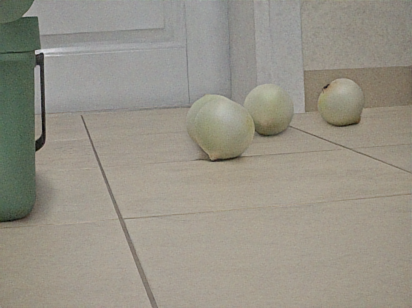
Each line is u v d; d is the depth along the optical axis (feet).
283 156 3.797
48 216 2.770
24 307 1.831
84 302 1.852
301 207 2.720
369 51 5.718
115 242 2.381
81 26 6.233
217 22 6.387
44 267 2.151
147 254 2.240
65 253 2.283
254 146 4.164
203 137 3.718
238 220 2.584
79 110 6.298
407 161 3.492
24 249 2.345
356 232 2.355
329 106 4.708
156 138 4.661
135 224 2.599
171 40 6.385
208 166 3.624
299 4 5.549
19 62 2.629
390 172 3.260
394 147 3.898
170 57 6.361
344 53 5.691
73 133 5.100
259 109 4.432
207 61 6.410
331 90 4.726
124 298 1.870
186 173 3.475
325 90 4.764
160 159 3.898
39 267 2.153
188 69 6.393
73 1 6.201
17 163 2.659
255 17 5.564
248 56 5.806
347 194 2.885
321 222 2.499
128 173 3.545
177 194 3.040
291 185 3.101
